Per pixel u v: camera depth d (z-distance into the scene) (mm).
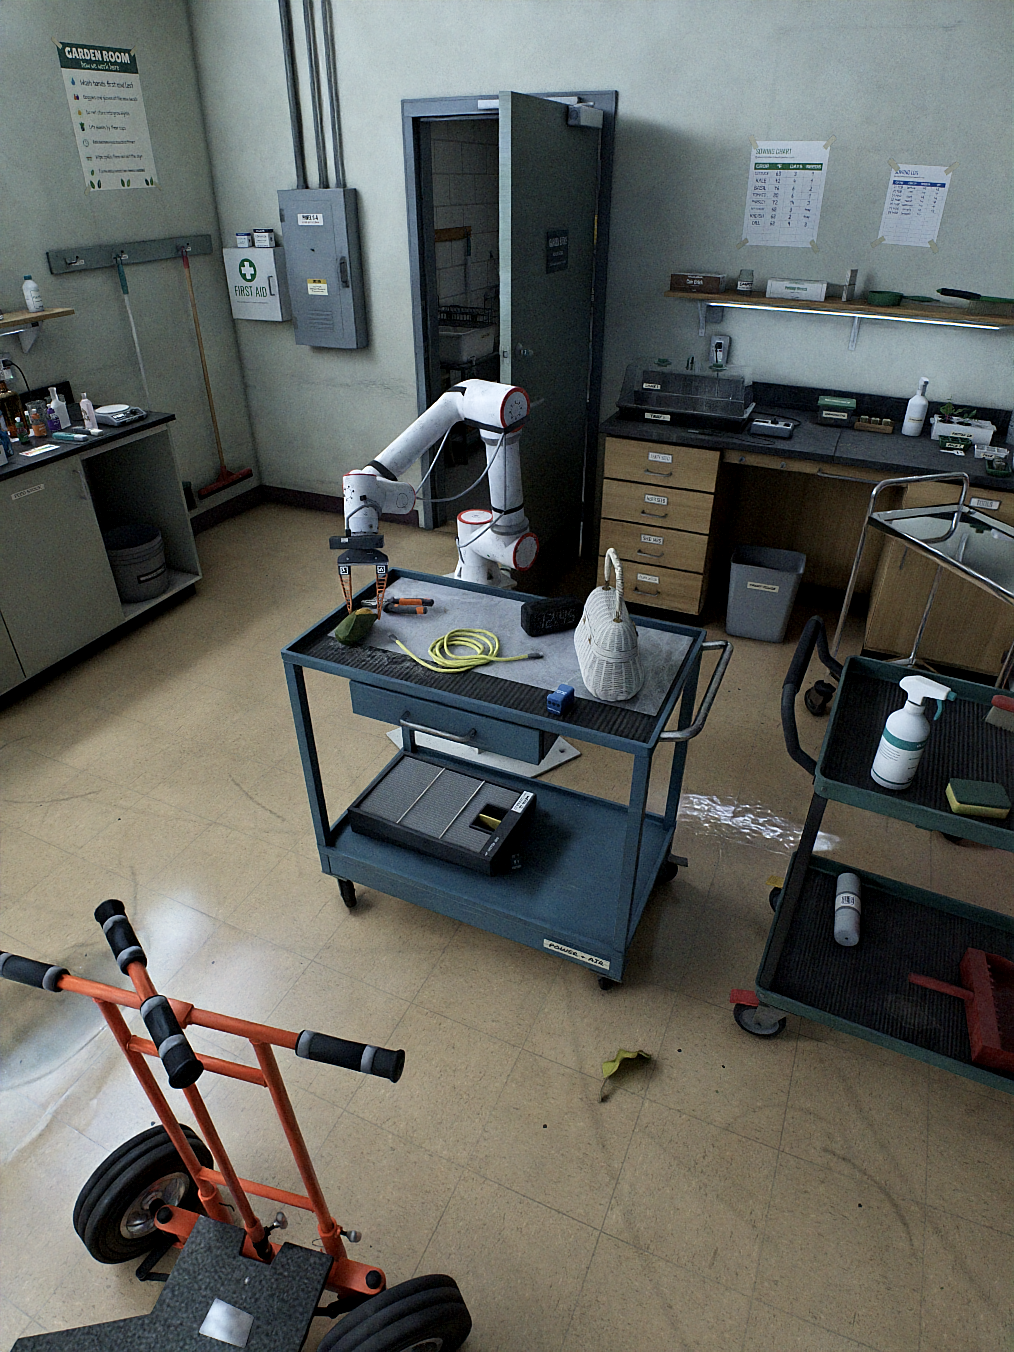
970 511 2607
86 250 3455
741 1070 1802
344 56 3450
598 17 2989
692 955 2079
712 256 3267
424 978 2021
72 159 3298
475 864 1999
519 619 1958
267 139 3796
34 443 3025
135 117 3520
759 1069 1803
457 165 5431
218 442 4446
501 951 2094
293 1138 1102
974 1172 1589
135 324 3817
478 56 3234
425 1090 1766
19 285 3230
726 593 3875
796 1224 1518
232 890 2268
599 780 2686
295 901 2236
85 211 3420
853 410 3319
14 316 3107
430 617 1967
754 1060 1823
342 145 3663
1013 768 1482
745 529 3741
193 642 3475
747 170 3055
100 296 3600
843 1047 1846
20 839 2432
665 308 3450
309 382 4416
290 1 3416
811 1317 1379
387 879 2072
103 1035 1868
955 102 2673
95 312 3597
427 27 3253
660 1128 1690
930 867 2335
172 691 3145
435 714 1678
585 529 4151
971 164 2745
